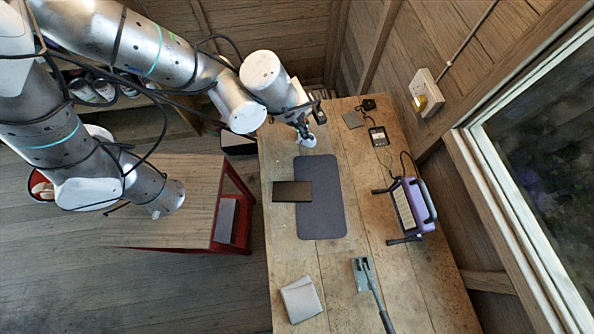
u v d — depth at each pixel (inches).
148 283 57.41
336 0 54.63
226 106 20.23
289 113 23.88
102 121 74.51
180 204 35.26
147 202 30.27
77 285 57.61
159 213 33.93
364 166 32.77
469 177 23.28
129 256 60.20
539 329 18.34
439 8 26.34
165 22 55.13
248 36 61.50
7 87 11.26
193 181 37.05
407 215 25.10
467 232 26.98
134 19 14.79
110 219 34.76
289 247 28.41
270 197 31.17
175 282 57.36
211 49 61.49
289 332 24.76
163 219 34.57
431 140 28.47
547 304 18.04
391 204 30.37
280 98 21.13
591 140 37.80
